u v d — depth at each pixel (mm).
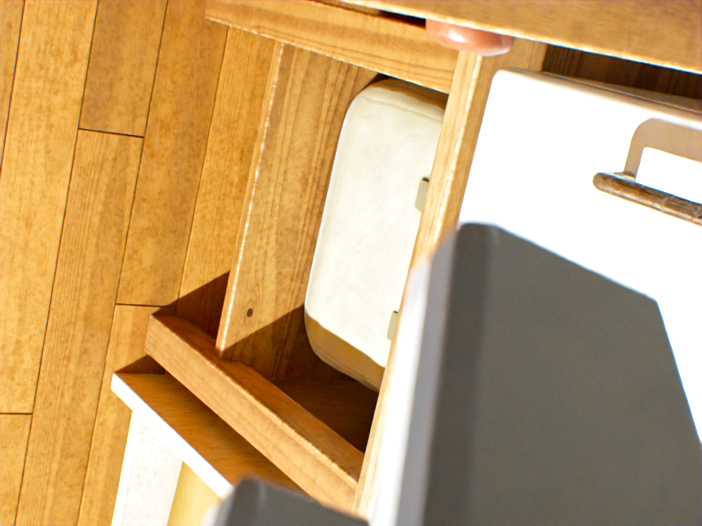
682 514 93
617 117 757
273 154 1195
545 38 367
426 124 1097
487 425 88
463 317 96
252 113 1324
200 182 1322
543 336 98
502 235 104
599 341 101
